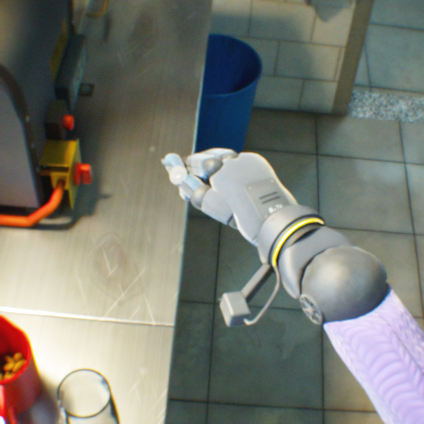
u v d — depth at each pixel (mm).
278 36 2259
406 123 2527
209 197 665
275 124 2467
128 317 975
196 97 1240
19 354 888
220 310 2016
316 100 2471
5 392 796
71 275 1007
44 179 1106
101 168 1128
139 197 1099
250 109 2197
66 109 1049
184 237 1064
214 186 666
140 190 1108
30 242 1034
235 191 656
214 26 2237
